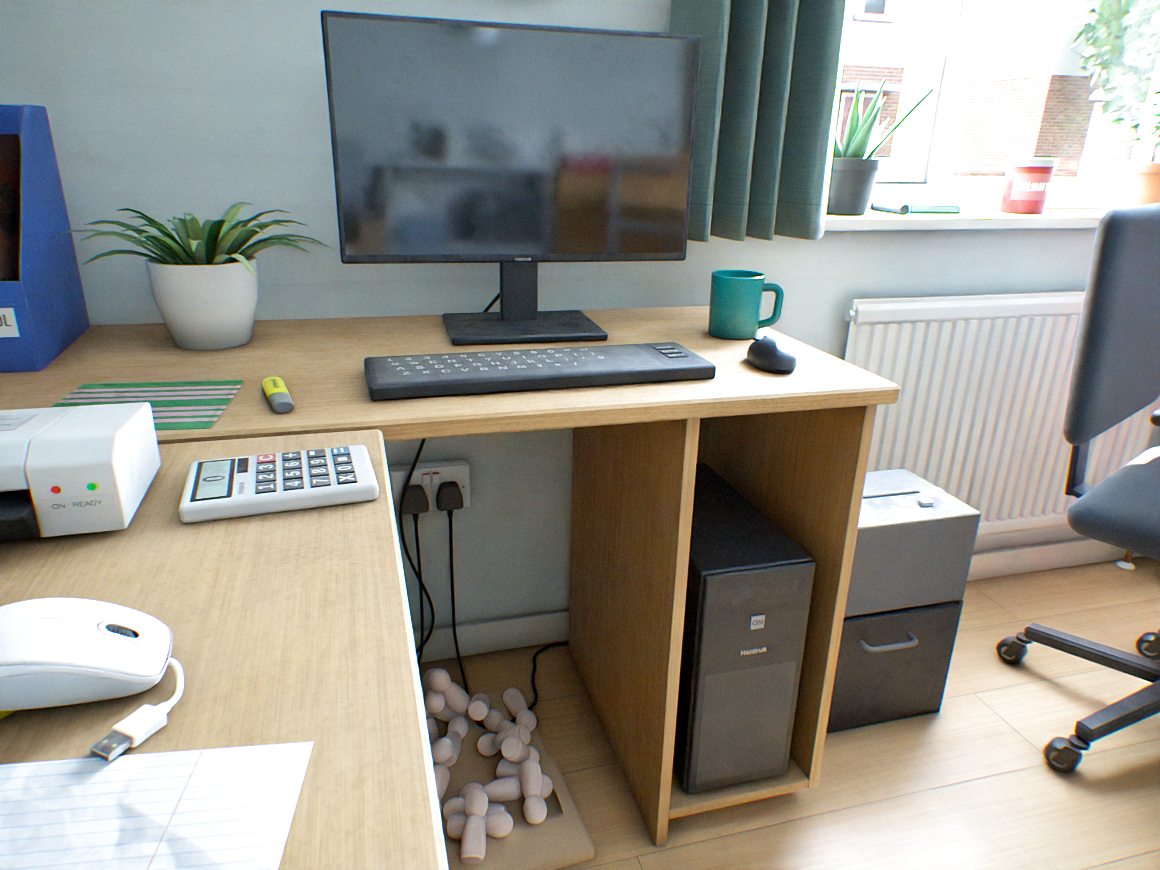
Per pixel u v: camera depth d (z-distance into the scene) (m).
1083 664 1.712
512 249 1.215
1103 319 1.274
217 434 0.811
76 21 1.147
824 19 1.277
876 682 1.466
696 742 1.201
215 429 0.817
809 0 1.296
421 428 0.868
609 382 0.994
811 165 1.347
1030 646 1.768
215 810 0.359
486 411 0.893
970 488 1.870
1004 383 1.792
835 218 1.559
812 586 1.163
